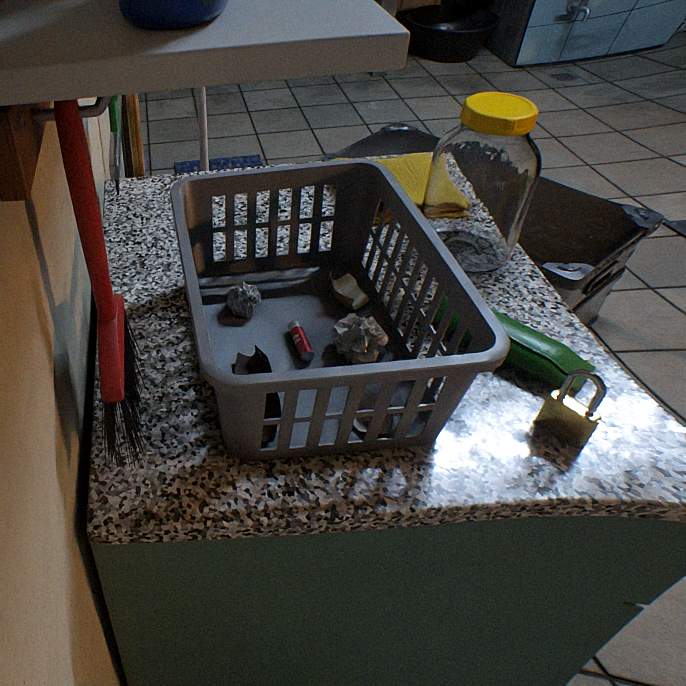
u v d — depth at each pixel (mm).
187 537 532
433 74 3244
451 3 3575
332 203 872
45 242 505
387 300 709
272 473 552
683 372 1624
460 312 527
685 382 1600
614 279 1651
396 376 463
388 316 666
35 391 427
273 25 293
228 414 517
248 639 680
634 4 3033
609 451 532
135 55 280
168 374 654
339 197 720
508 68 3231
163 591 604
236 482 548
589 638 669
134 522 528
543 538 546
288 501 529
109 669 701
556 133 2652
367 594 612
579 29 3086
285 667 736
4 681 303
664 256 1975
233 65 282
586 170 2405
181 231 627
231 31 292
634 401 569
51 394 483
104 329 492
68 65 282
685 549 546
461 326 525
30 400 410
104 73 284
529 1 3047
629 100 2811
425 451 552
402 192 642
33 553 387
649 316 1782
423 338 592
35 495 405
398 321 643
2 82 287
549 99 2911
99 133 1108
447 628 668
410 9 3603
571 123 2708
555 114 2788
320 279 744
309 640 684
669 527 523
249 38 282
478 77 3172
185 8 290
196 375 649
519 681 751
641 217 1577
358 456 556
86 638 560
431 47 3316
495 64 3285
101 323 496
